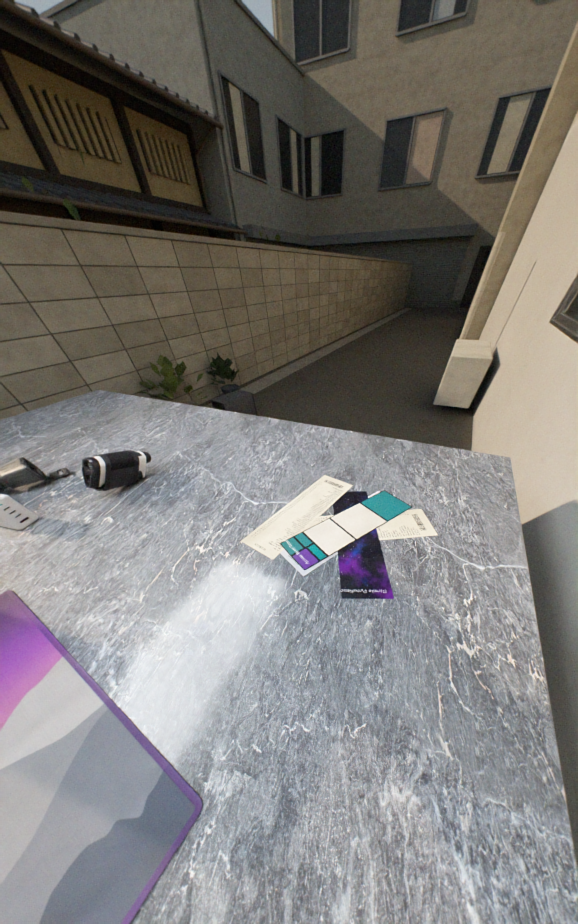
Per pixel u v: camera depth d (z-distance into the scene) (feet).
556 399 3.104
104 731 0.810
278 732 0.805
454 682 0.894
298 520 1.497
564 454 2.525
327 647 0.986
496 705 0.844
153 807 0.691
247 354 10.866
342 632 1.026
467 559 1.275
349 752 0.768
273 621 1.064
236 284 9.193
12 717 0.841
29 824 0.674
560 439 2.694
